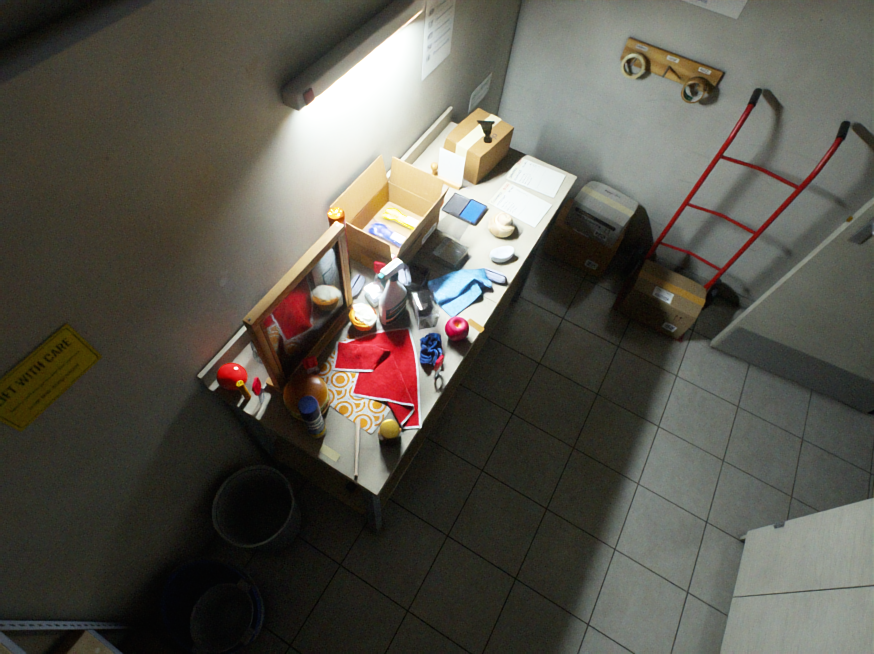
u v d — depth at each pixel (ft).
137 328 3.771
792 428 8.380
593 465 7.818
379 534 7.092
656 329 9.176
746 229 7.745
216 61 3.256
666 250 9.553
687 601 6.934
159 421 4.571
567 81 8.117
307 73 4.004
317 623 6.496
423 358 5.184
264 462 7.296
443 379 5.130
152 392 4.286
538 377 8.529
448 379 5.134
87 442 3.880
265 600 6.585
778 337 8.202
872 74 6.117
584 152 8.906
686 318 8.599
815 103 6.629
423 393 5.036
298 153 4.494
